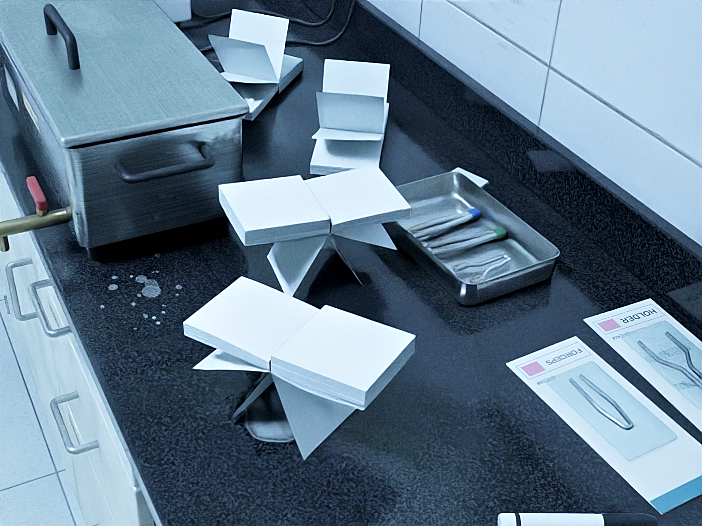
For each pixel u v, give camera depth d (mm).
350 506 801
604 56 1093
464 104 1304
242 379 918
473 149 1299
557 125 1199
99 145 955
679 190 1039
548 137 1177
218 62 1484
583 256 1107
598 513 807
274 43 1386
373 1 1542
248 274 1052
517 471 840
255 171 1228
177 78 1053
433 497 812
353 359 791
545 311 1022
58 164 1006
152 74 1058
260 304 861
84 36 1130
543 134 1183
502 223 1131
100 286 1023
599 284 1065
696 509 815
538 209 1184
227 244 1096
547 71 1191
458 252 1100
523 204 1192
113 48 1107
